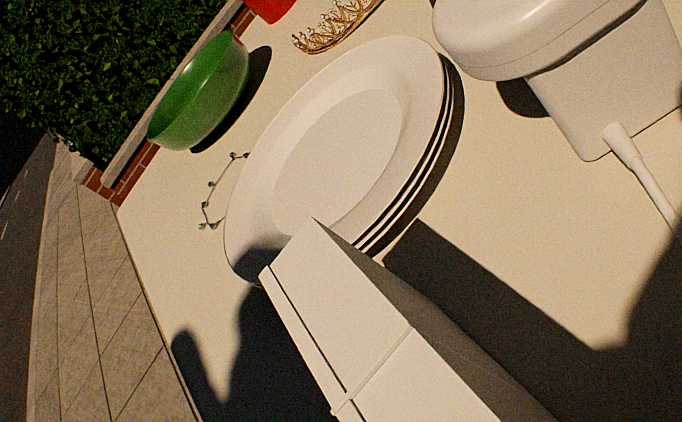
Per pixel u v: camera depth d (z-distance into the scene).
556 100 0.185
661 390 0.144
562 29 0.159
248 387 0.298
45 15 1.945
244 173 0.406
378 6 0.471
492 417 0.098
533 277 0.204
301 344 0.152
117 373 2.277
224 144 0.564
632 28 0.164
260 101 0.556
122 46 2.141
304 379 0.268
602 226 0.192
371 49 0.365
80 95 2.101
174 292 0.448
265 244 0.327
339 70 0.387
